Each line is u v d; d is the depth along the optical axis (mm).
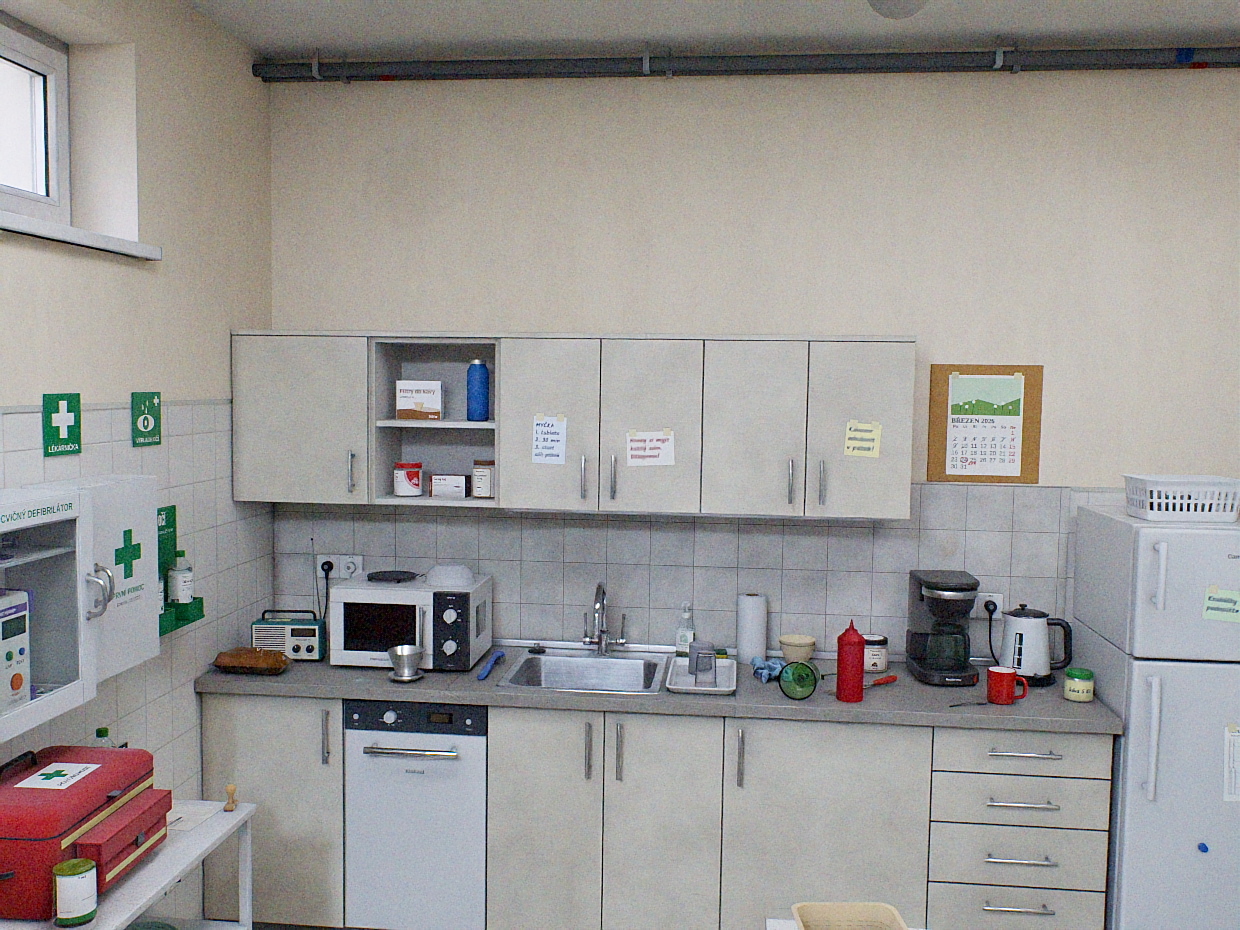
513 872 3482
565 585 3980
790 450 3533
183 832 2712
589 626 3981
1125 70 3662
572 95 3864
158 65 3221
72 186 3145
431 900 3522
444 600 3597
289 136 3984
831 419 3512
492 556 4001
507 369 3613
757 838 3390
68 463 2832
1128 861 3219
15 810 2267
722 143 3820
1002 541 3802
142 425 3165
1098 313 3726
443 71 3765
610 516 3944
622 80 3842
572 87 3862
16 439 2626
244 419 3722
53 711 2426
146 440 3188
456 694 3418
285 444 3713
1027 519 3788
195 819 2790
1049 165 3710
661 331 3889
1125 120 3673
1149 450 3740
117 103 3113
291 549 4082
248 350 3703
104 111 3119
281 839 3559
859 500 3520
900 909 3358
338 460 3697
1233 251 3666
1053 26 3478
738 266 3844
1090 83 3677
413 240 3962
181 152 3364
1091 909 3295
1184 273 3688
